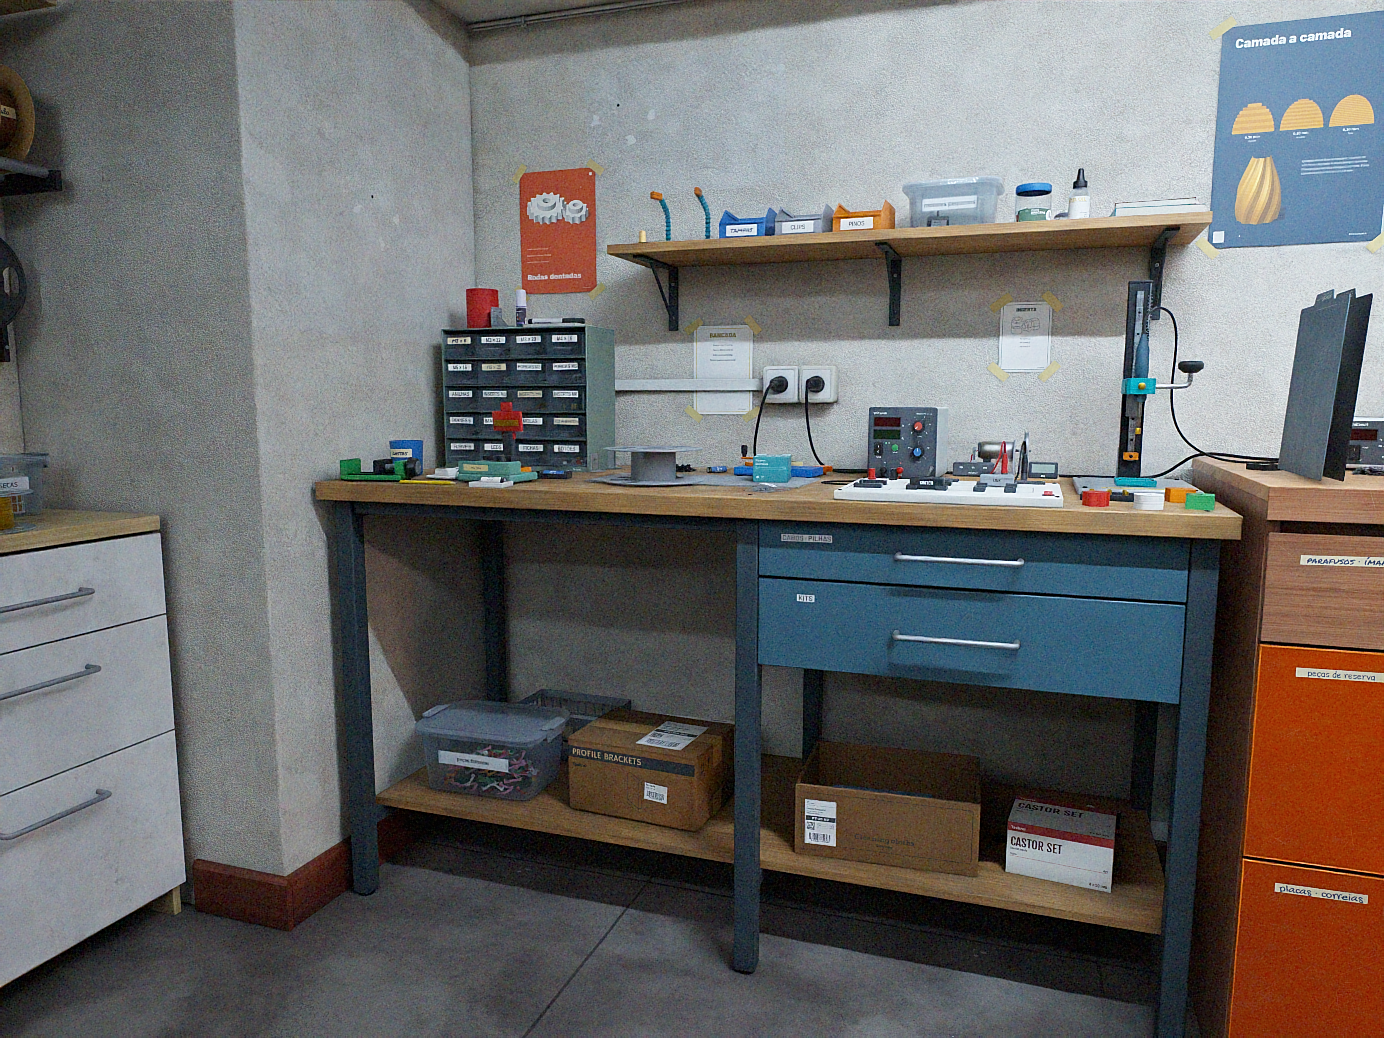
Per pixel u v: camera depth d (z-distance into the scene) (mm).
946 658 1601
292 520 1919
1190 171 1942
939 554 1584
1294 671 1346
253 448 1835
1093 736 2140
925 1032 1637
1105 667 1520
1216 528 1415
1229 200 1923
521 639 2598
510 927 1960
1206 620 1462
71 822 1753
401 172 2194
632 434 2416
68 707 1737
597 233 2379
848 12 2120
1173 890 1527
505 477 1886
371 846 2075
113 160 1860
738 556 1698
